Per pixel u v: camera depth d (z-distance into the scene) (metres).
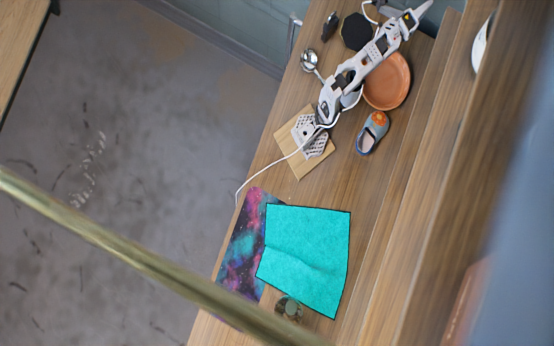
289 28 2.287
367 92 2.096
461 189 0.957
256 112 3.056
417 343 0.925
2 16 2.964
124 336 2.905
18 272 2.941
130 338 2.904
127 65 3.084
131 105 3.056
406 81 2.092
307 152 2.045
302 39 2.129
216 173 3.013
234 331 1.994
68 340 2.900
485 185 0.958
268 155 2.073
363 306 1.696
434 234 0.947
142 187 3.001
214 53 3.096
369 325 1.309
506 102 0.977
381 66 2.108
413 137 1.761
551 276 0.125
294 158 2.057
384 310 1.313
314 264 2.021
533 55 0.988
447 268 0.941
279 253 2.013
